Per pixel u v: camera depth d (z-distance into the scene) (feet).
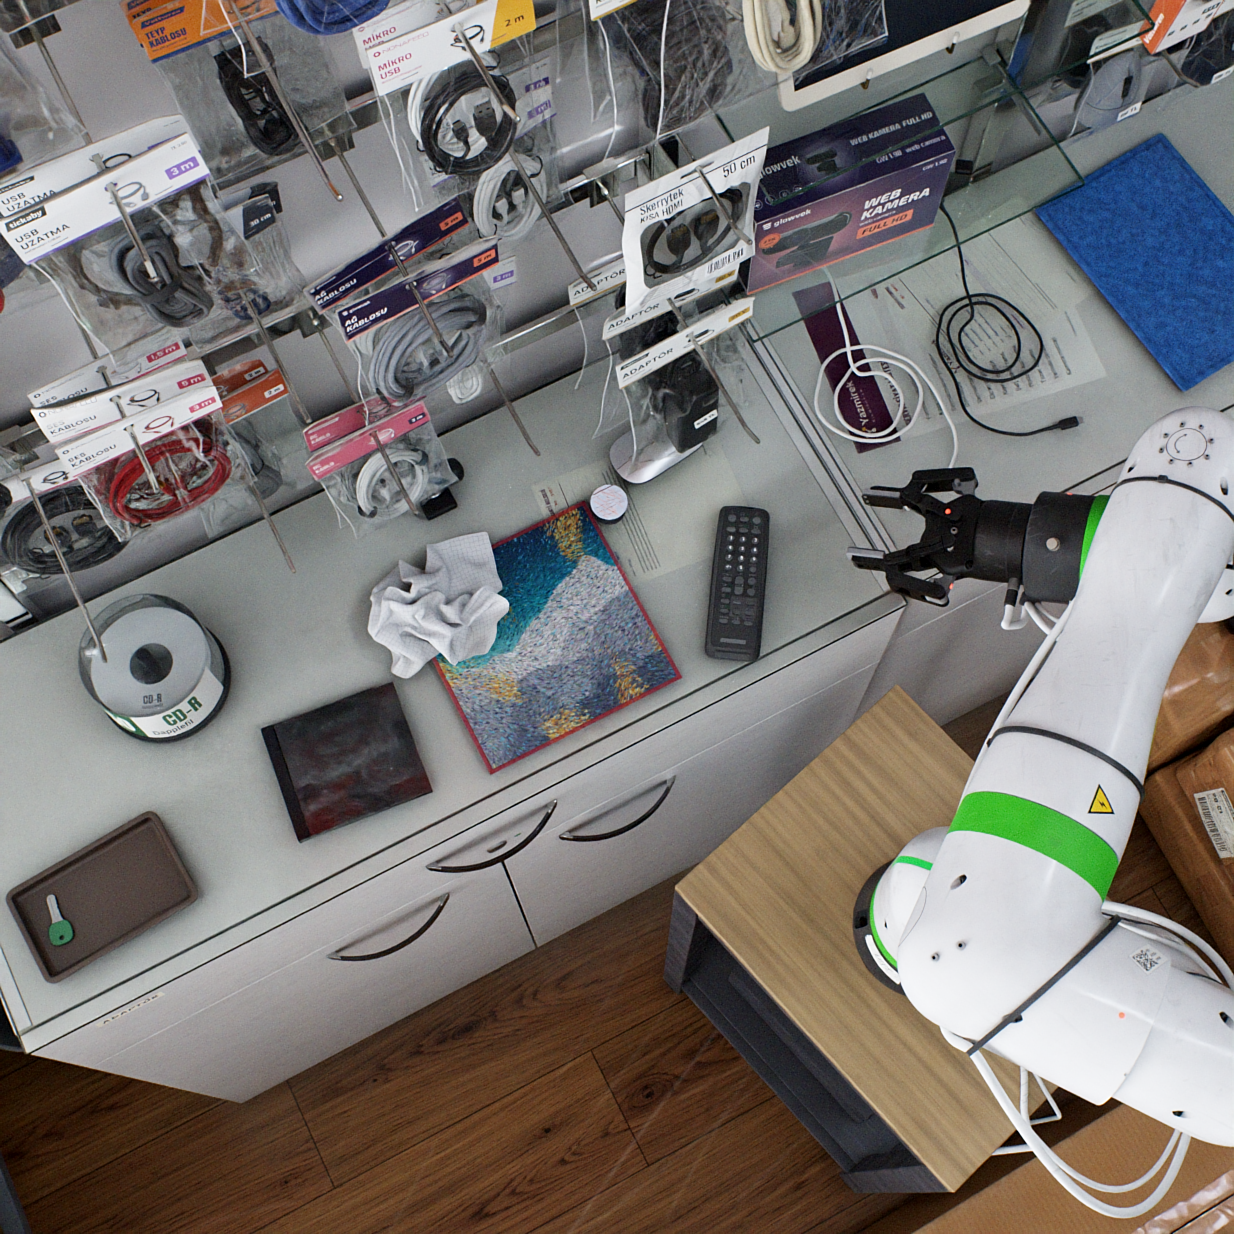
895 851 6.021
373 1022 8.043
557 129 4.905
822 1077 7.739
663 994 8.537
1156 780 8.425
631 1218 8.196
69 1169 8.256
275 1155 8.281
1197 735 8.020
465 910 6.754
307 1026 7.291
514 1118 8.342
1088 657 4.152
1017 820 3.952
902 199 5.245
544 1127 8.329
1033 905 3.868
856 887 5.979
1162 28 5.018
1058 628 4.730
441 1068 8.416
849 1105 7.656
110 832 5.451
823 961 5.896
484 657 5.690
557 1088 8.388
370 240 4.935
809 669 5.978
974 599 6.498
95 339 4.703
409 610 5.571
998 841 3.943
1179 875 8.655
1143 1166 6.962
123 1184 8.235
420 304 4.172
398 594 5.603
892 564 5.118
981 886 3.903
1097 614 4.217
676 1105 8.365
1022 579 4.974
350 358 5.465
